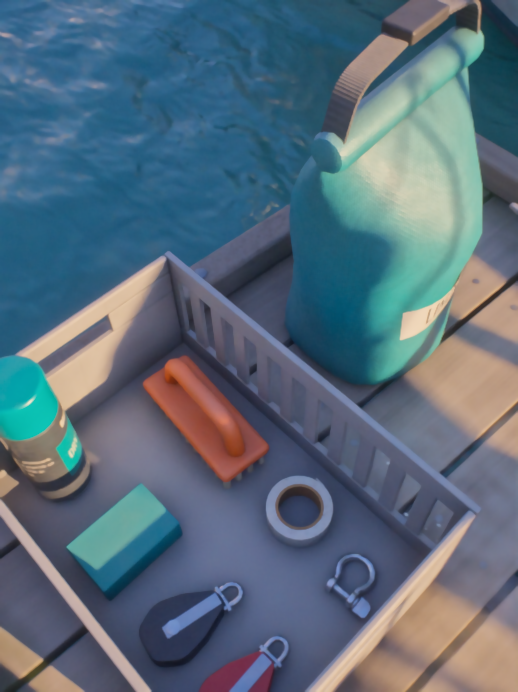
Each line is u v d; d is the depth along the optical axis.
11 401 0.606
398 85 0.602
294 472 0.780
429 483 0.612
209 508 0.757
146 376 0.859
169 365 0.765
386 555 0.724
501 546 0.735
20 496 0.770
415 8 0.565
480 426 0.818
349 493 0.764
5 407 0.602
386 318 0.741
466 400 0.839
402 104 0.599
